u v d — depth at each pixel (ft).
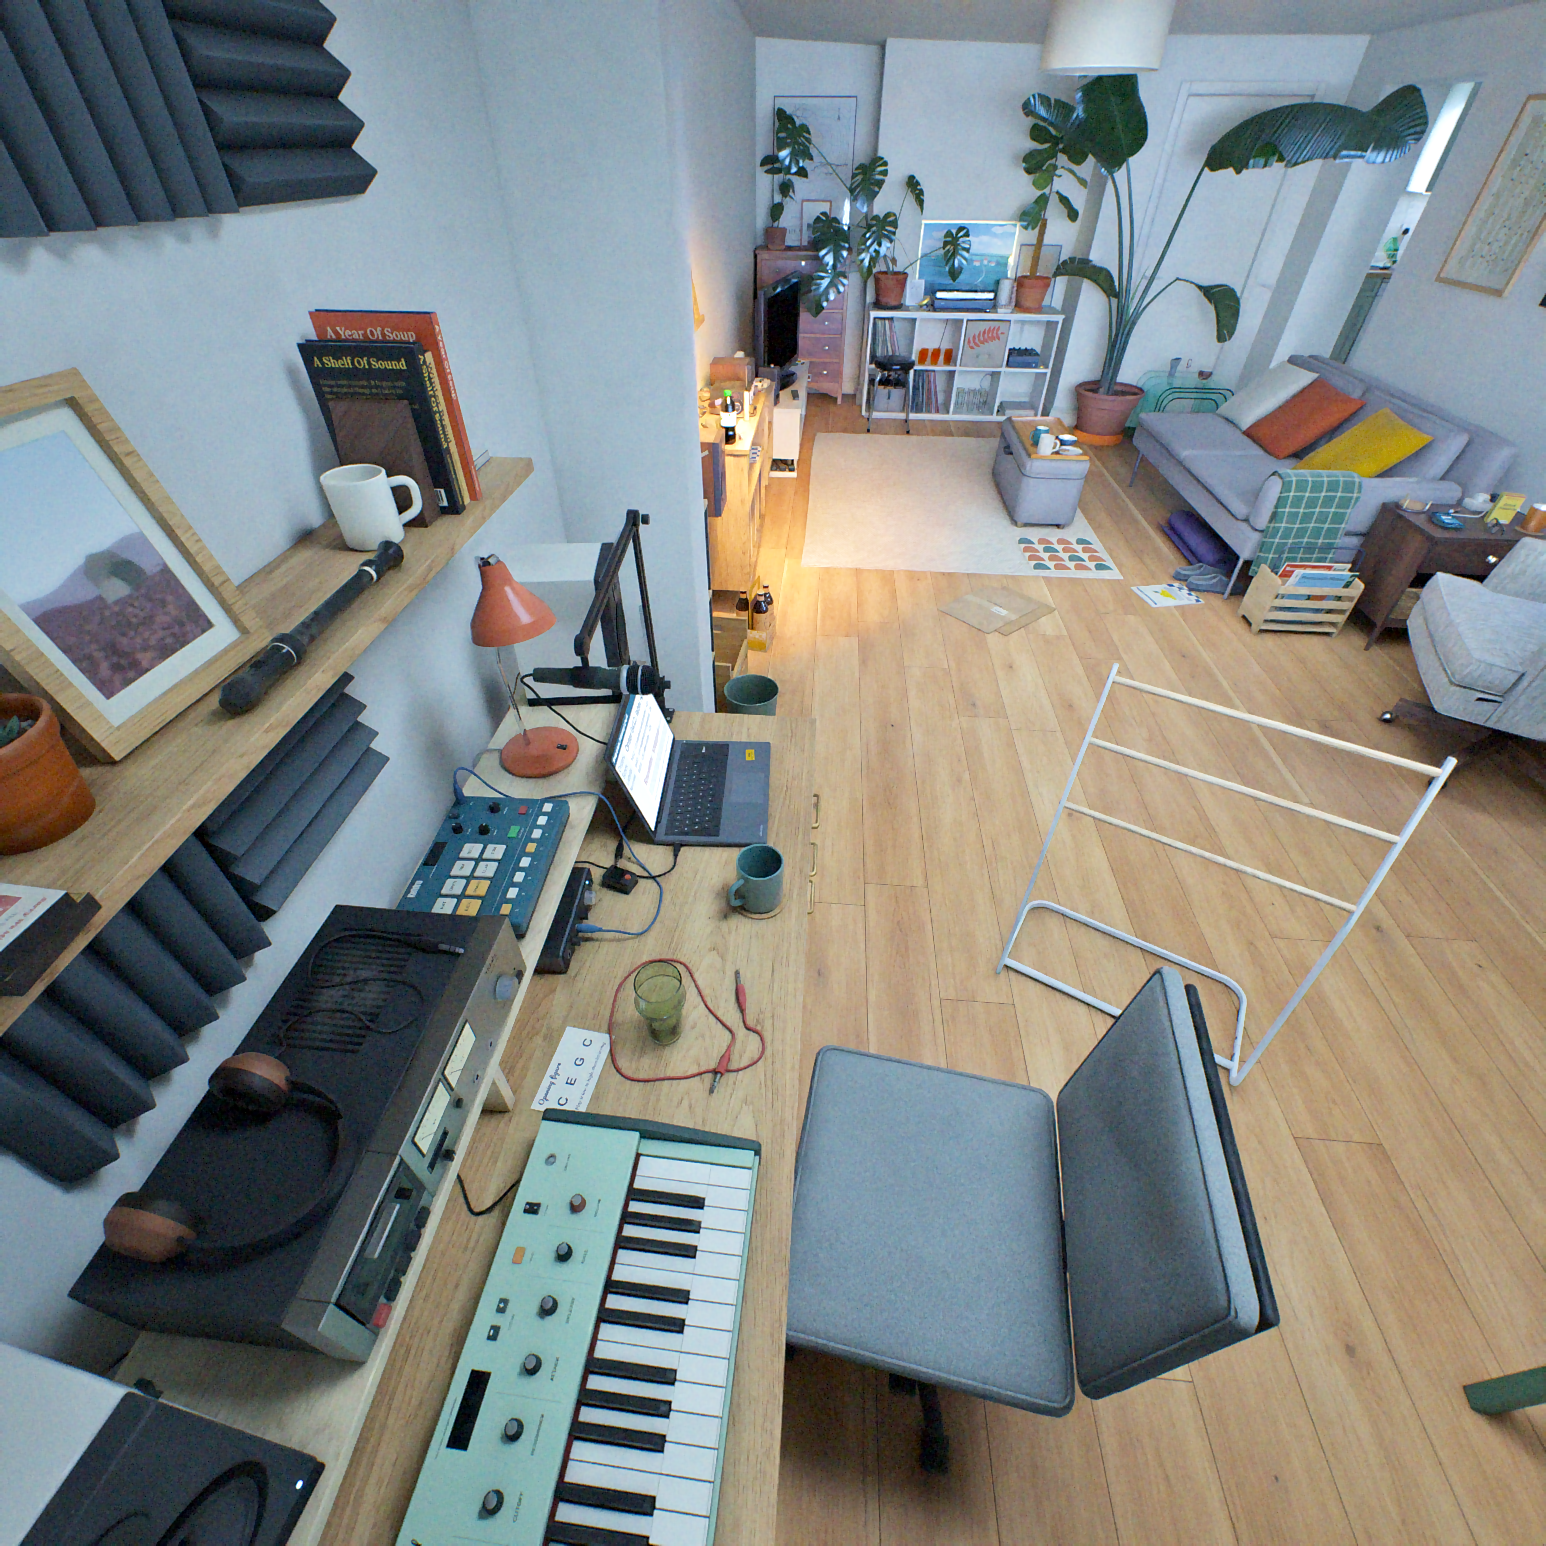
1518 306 11.070
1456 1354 4.607
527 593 3.605
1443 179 12.587
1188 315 17.795
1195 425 14.512
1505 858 7.812
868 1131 4.163
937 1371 3.370
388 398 3.058
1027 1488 4.138
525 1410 2.367
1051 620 11.638
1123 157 15.073
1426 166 20.565
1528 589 8.563
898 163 17.516
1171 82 15.193
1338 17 12.589
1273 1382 4.498
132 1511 1.485
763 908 4.120
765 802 4.806
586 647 3.629
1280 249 16.830
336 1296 2.054
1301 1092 5.873
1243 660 10.771
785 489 15.929
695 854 4.520
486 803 3.968
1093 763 8.967
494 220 4.783
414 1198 2.449
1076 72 8.445
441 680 4.437
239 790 2.769
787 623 11.519
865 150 18.356
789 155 17.162
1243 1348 4.624
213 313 2.666
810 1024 6.301
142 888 2.415
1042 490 13.651
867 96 17.705
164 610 2.204
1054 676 10.420
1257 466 12.737
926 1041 6.188
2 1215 2.121
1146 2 7.231
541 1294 2.605
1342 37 14.585
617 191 4.825
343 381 3.028
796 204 18.999
